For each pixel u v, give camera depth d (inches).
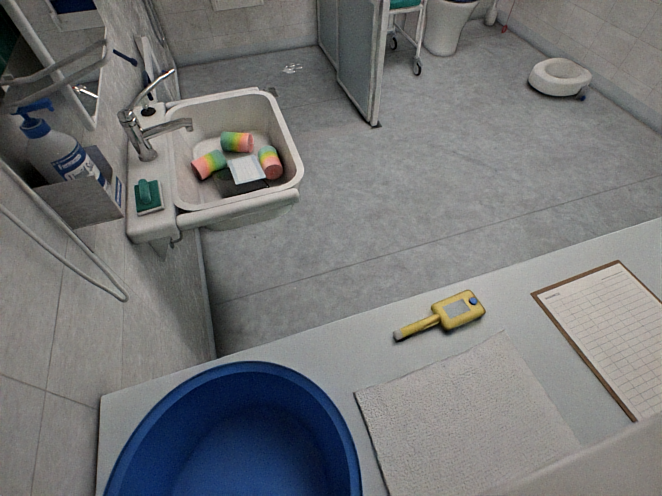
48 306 20.43
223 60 118.23
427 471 20.03
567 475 7.22
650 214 77.11
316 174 85.32
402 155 89.31
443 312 25.17
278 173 45.87
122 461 17.16
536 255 70.83
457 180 83.80
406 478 19.83
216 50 115.58
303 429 21.30
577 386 22.87
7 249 18.47
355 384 23.02
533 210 78.00
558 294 26.67
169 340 38.74
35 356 18.34
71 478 18.49
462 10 105.25
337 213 77.82
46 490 16.68
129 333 29.67
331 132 94.81
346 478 17.17
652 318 25.47
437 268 69.13
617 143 91.64
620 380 22.91
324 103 102.73
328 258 70.69
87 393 21.80
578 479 7.18
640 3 90.20
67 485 18.08
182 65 115.76
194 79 111.10
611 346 24.26
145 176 39.26
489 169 86.02
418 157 88.82
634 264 28.42
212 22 109.06
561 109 100.85
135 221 35.36
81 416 20.64
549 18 115.08
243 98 49.55
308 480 19.80
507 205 78.94
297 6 113.26
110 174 26.24
